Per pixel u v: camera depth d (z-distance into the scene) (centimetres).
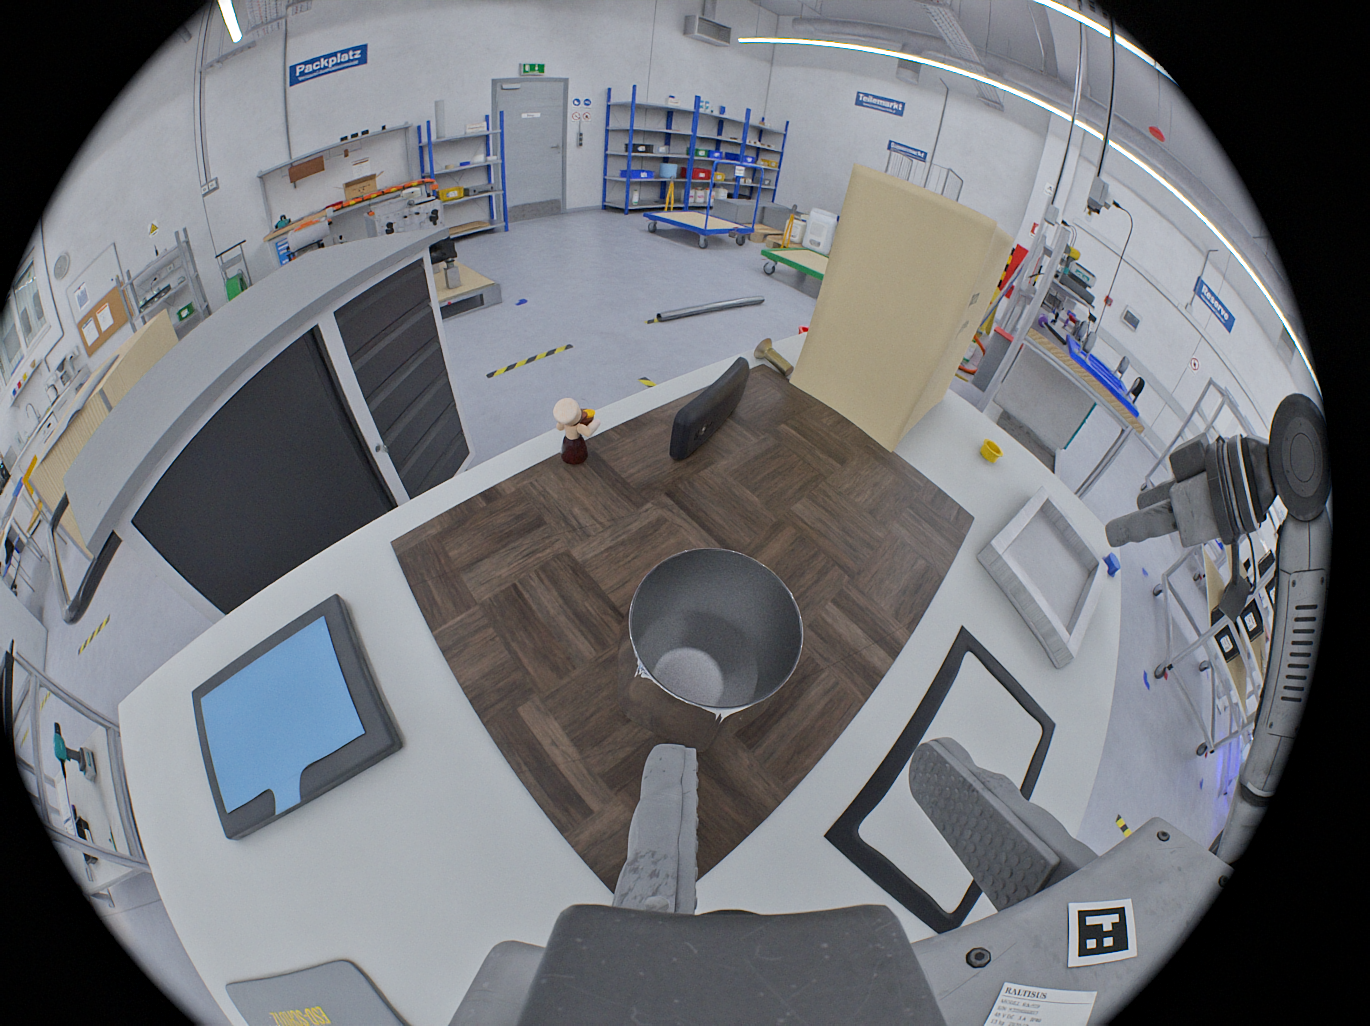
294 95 144.9
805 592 27.8
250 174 178.0
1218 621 57.2
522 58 272.5
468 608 25.1
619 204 497.0
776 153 564.5
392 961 10.3
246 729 15.8
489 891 14.8
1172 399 234.8
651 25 298.7
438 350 97.4
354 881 13.1
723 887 16.0
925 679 23.9
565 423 29.7
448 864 15.3
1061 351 100.1
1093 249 254.3
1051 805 16.2
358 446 78.3
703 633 23.5
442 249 230.0
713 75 413.1
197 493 37.8
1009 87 142.6
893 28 207.3
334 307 58.1
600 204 511.6
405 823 16.3
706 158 485.6
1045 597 27.9
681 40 337.3
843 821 18.1
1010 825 5.3
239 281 222.9
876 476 36.2
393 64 192.7
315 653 20.2
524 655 23.6
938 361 30.6
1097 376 91.7
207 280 216.0
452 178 353.0
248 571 50.7
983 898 13.0
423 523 29.0
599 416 38.6
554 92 334.7
